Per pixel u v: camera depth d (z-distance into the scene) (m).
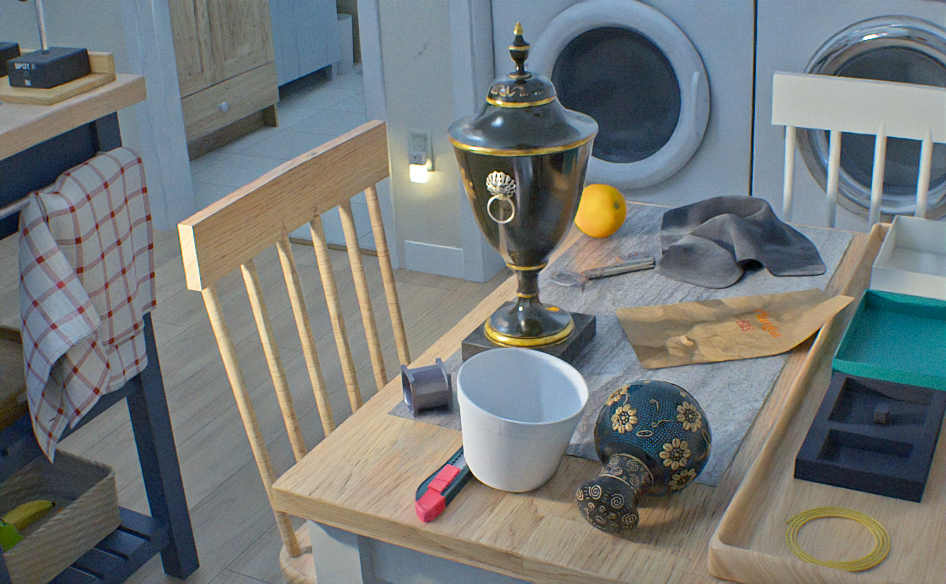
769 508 0.913
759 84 2.708
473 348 1.169
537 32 2.925
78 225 1.593
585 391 0.960
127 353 1.819
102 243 1.651
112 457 2.459
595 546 0.898
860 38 2.505
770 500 0.923
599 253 1.414
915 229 1.343
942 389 1.037
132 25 3.403
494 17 2.963
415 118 3.088
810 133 2.649
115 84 1.676
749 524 0.896
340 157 1.413
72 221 1.584
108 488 1.954
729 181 2.842
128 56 3.458
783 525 0.891
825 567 0.806
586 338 1.194
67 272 1.570
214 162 4.291
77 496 2.052
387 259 1.528
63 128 1.590
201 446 2.487
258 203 1.284
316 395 1.409
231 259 1.253
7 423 1.707
